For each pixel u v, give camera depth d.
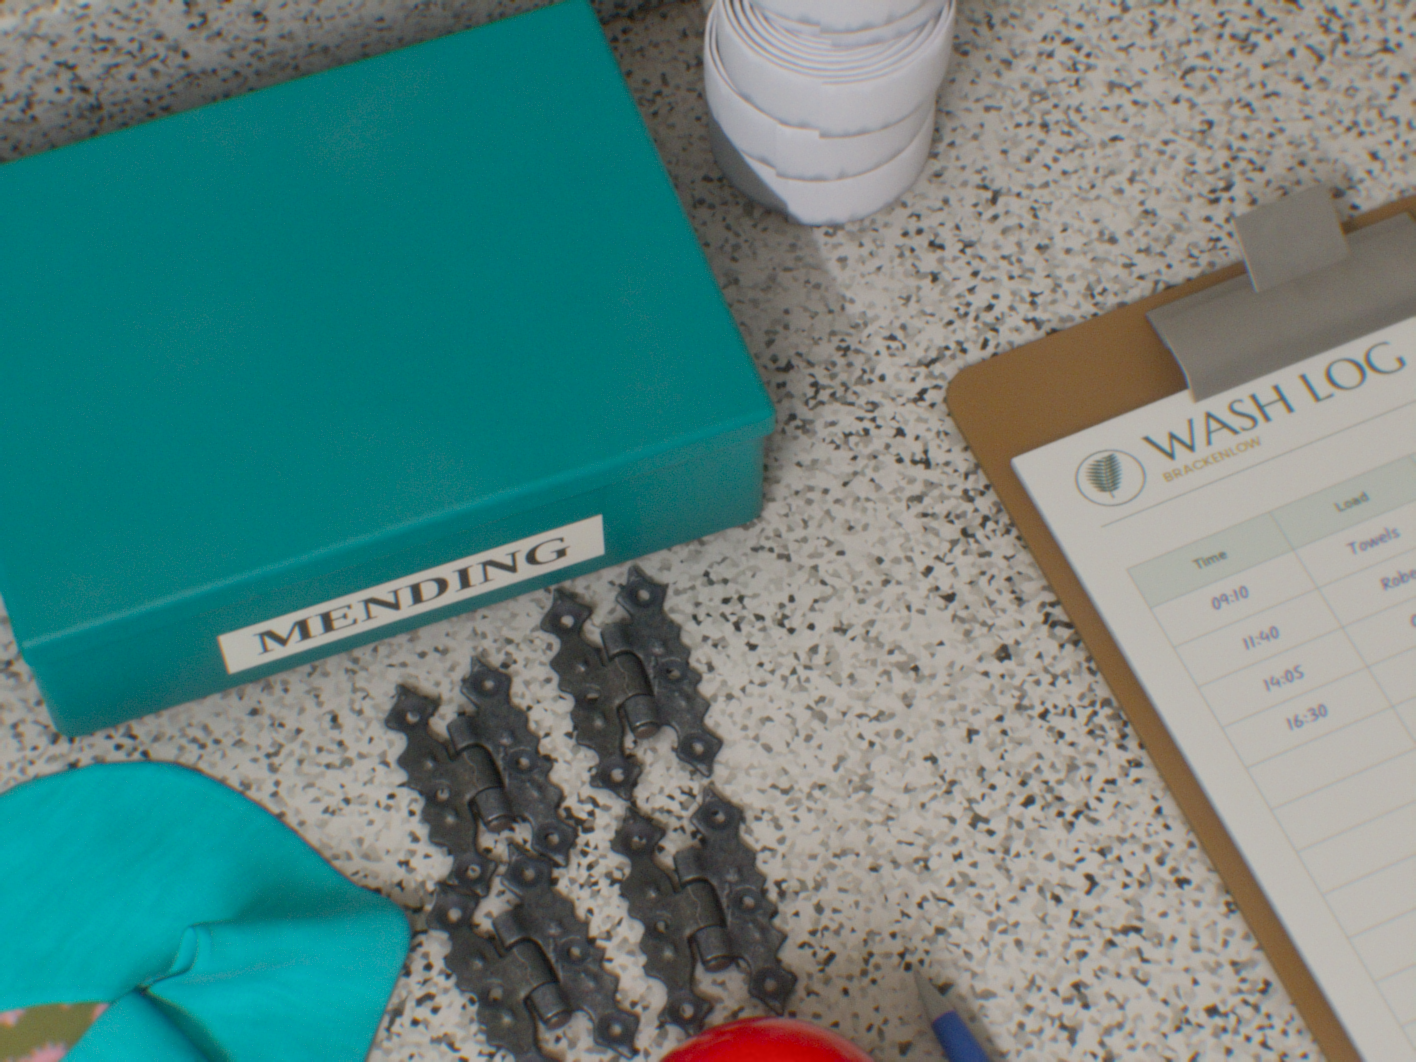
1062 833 0.871
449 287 0.877
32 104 0.945
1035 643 0.900
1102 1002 0.846
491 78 0.913
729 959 0.847
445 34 0.986
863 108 0.914
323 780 0.880
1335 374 0.935
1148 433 0.926
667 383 0.861
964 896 0.862
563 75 0.913
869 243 0.968
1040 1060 0.839
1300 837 0.862
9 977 0.847
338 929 0.832
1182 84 0.997
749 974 0.851
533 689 0.894
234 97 0.910
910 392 0.942
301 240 0.885
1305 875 0.857
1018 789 0.877
